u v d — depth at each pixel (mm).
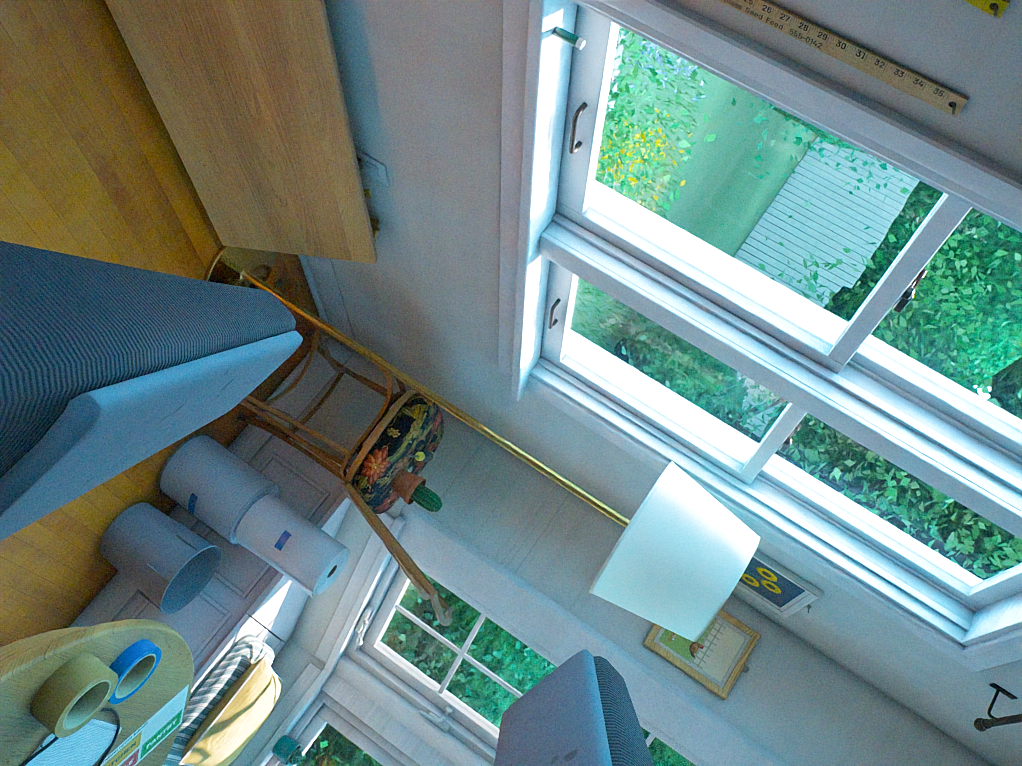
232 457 2815
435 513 2987
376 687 3190
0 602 2422
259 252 2539
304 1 1564
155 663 1485
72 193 1858
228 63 1726
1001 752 2588
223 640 2808
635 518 2067
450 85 1660
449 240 2147
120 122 1865
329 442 2608
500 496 3016
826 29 1107
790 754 2704
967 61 1032
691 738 2754
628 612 2867
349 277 2729
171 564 2618
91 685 1273
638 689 2785
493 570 2889
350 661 3232
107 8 1686
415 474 2853
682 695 2751
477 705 7055
